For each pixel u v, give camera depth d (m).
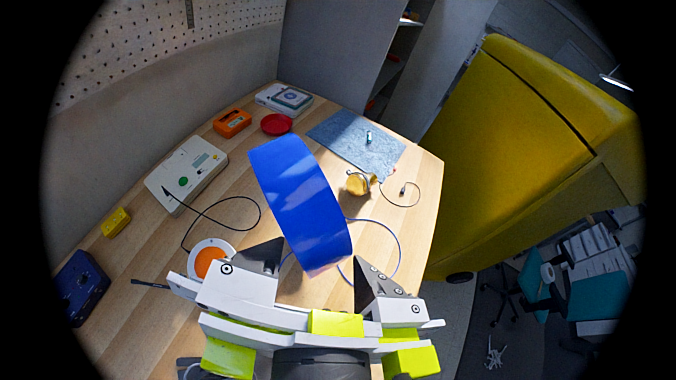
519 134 0.499
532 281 0.900
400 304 0.128
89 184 0.229
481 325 1.086
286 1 0.487
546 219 0.527
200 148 0.438
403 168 0.618
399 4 0.397
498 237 0.668
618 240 1.168
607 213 1.218
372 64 0.575
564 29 1.379
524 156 0.471
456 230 0.750
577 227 0.927
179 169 0.389
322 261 0.160
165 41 0.246
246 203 0.429
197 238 0.351
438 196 0.593
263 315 0.088
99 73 0.164
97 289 0.191
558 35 1.479
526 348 0.994
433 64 1.171
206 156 0.430
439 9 0.867
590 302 0.567
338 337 0.084
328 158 0.563
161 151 0.411
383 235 0.472
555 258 0.970
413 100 1.447
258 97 0.607
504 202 0.531
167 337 0.222
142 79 0.260
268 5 0.421
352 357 0.080
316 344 0.078
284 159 0.151
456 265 1.009
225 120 0.533
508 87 0.552
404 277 0.423
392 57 1.139
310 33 0.562
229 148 0.499
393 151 0.645
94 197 0.248
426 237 0.498
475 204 0.676
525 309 0.834
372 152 0.615
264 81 0.698
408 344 0.101
